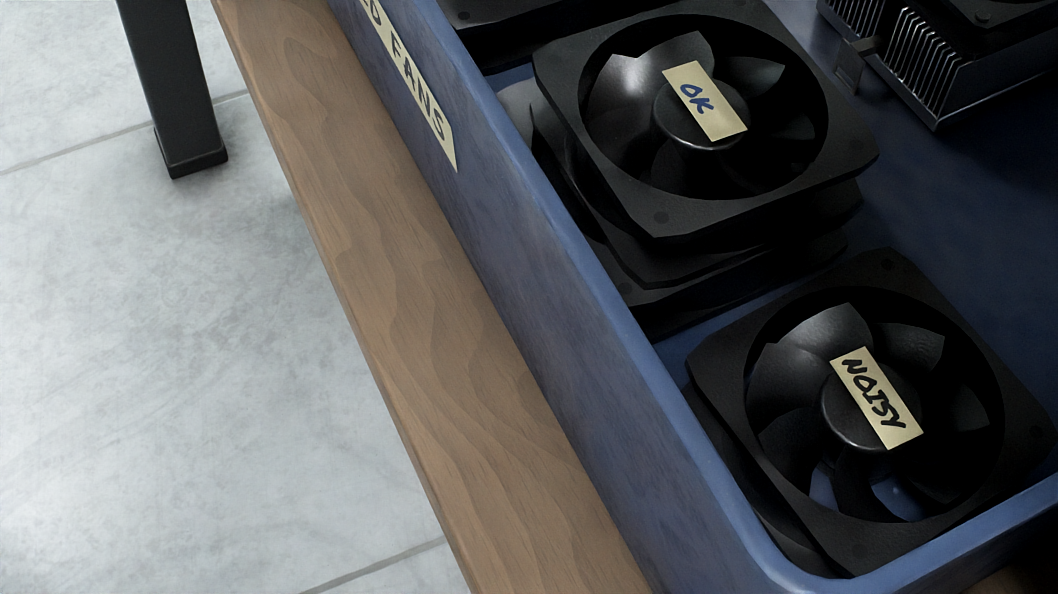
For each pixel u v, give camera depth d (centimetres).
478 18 40.3
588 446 31.9
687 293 34.7
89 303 60.7
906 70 41.0
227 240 63.2
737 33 37.3
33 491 54.7
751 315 33.9
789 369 33.8
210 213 64.1
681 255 34.5
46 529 53.7
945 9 39.0
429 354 36.3
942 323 34.3
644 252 34.5
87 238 63.0
